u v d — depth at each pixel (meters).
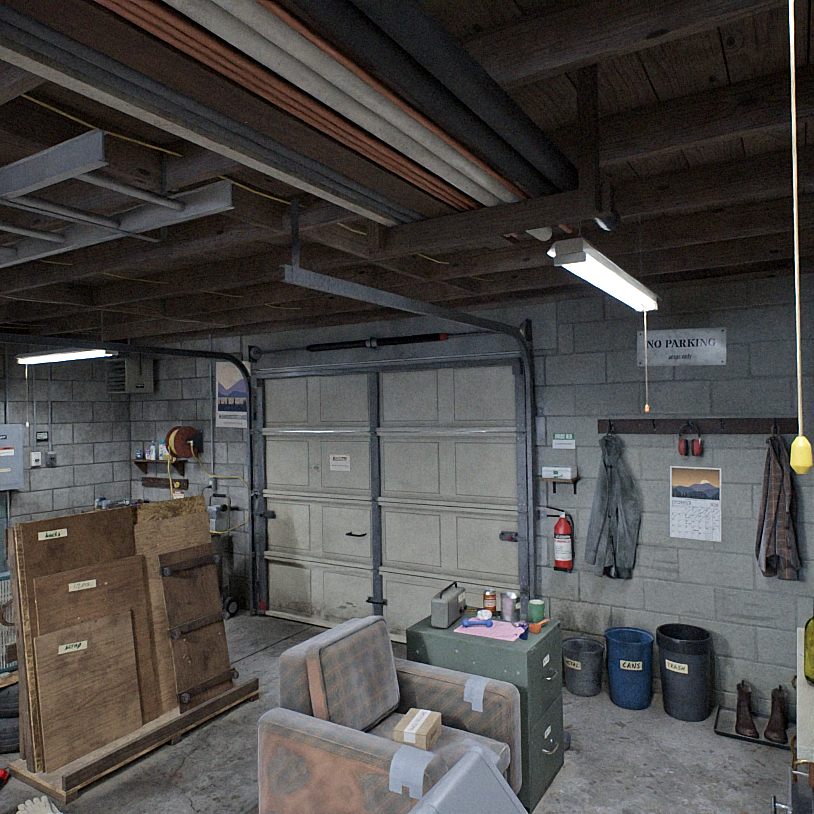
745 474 3.668
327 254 3.291
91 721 3.277
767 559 3.498
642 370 3.959
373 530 4.953
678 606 3.858
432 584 4.719
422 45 0.881
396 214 1.631
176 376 6.224
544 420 4.290
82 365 6.177
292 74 0.947
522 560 4.317
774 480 3.471
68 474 6.037
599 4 1.357
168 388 6.287
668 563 3.886
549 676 3.012
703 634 3.716
